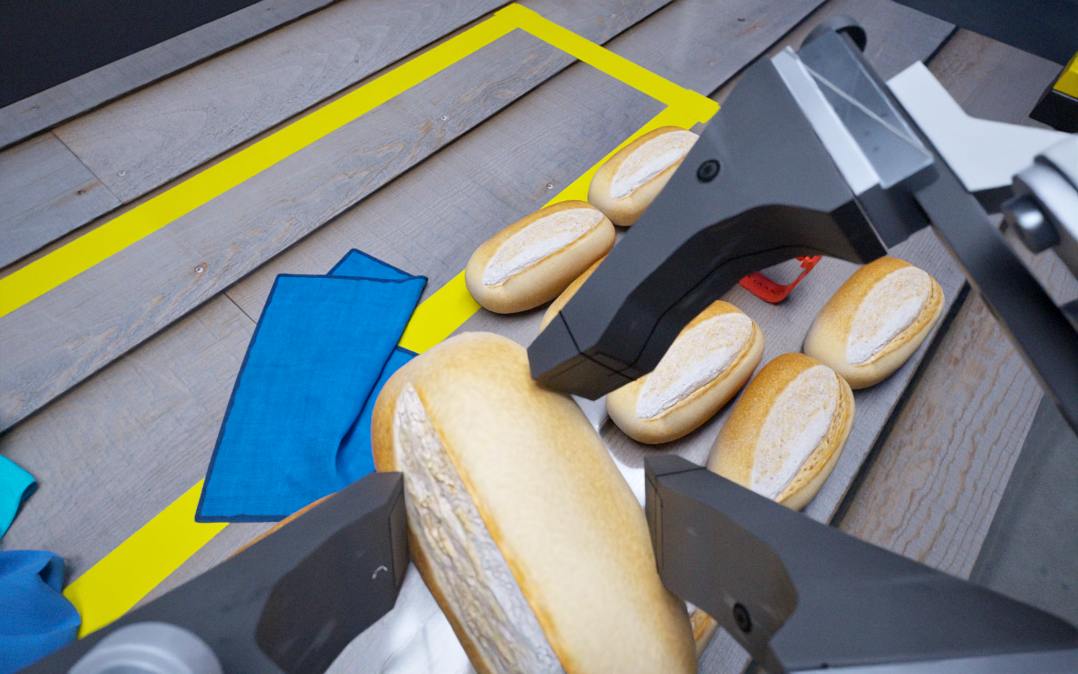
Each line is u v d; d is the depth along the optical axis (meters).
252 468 0.350
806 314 0.433
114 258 0.438
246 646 0.079
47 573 0.299
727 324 0.371
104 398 0.373
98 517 0.332
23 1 0.501
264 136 0.523
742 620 0.109
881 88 0.108
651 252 0.123
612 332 0.127
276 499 0.340
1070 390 0.077
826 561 0.094
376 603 0.123
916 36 0.665
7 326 0.401
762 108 0.115
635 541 0.138
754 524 0.108
